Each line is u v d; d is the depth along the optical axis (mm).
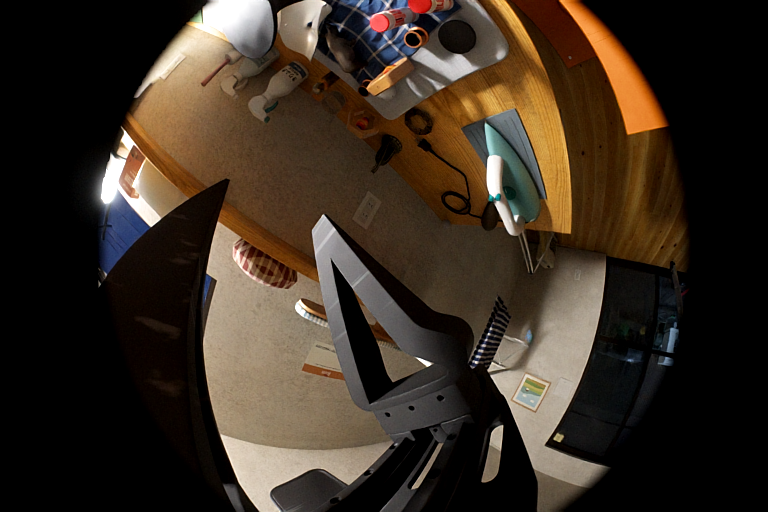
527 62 143
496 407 56
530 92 190
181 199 185
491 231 1233
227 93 224
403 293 62
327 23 158
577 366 892
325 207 552
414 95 310
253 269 315
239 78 228
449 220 830
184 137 214
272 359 477
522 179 334
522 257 1877
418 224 792
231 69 237
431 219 836
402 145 531
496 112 276
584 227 1088
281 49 257
